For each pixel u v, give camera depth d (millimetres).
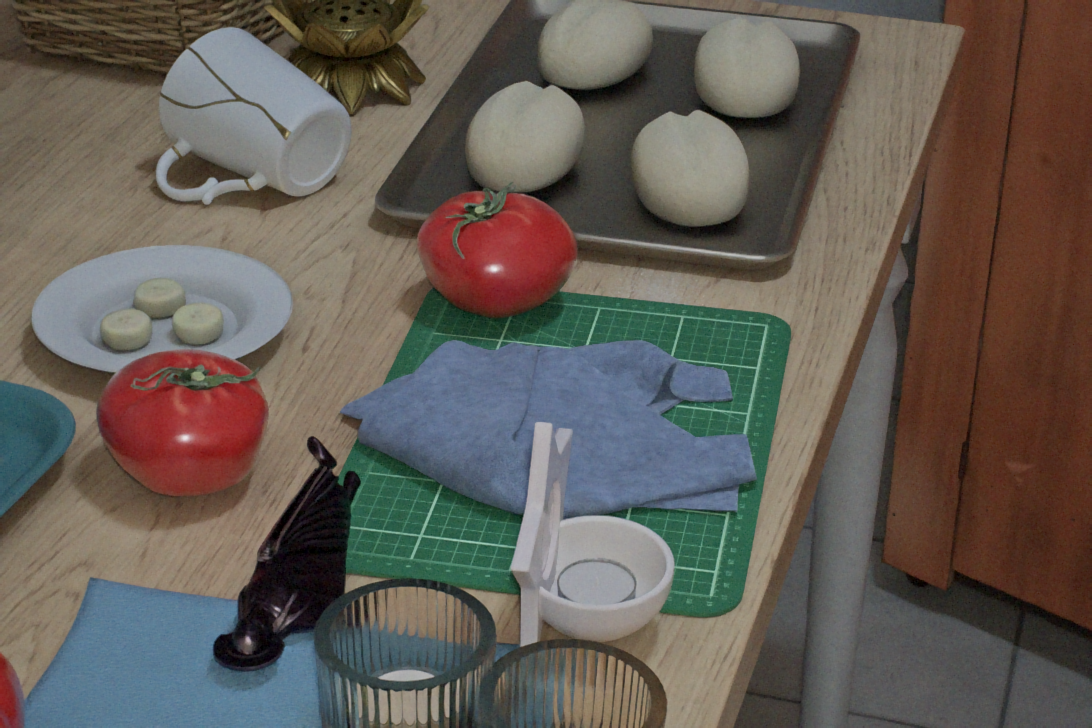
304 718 999
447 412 1171
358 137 1529
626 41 1587
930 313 2160
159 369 1134
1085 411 2089
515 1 1701
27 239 1393
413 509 1139
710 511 1141
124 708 1002
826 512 1892
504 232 1274
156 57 1595
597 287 1351
